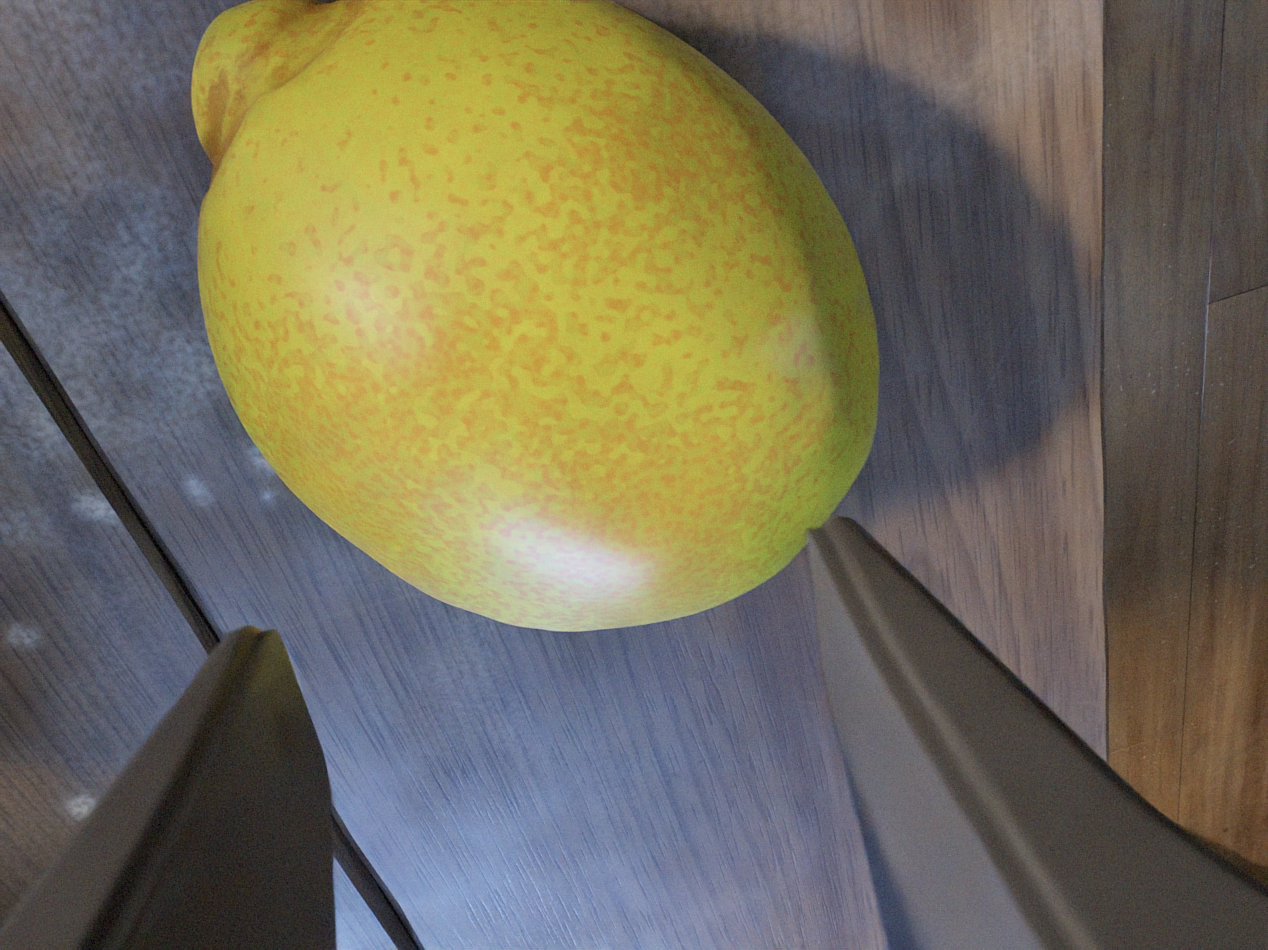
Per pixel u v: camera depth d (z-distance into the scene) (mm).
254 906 55
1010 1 166
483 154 102
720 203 111
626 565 119
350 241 103
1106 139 1063
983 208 184
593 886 257
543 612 130
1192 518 1360
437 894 247
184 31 146
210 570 191
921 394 201
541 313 104
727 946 280
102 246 159
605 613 130
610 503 113
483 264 102
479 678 216
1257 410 1287
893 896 58
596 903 260
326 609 200
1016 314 196
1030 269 192
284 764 62
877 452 206
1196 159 1095
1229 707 1576
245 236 108
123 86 148
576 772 235
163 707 204
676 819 250
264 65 112
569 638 215
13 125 148
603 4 117
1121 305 1170
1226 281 1181
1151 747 1590
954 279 190
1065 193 185
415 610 204
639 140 107
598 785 239
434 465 109
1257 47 1044
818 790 254
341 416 109
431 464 109
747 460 117
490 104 103
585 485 111
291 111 107
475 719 221
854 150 174
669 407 110
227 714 56
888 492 212
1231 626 1483
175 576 193
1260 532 1397
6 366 165
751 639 225
